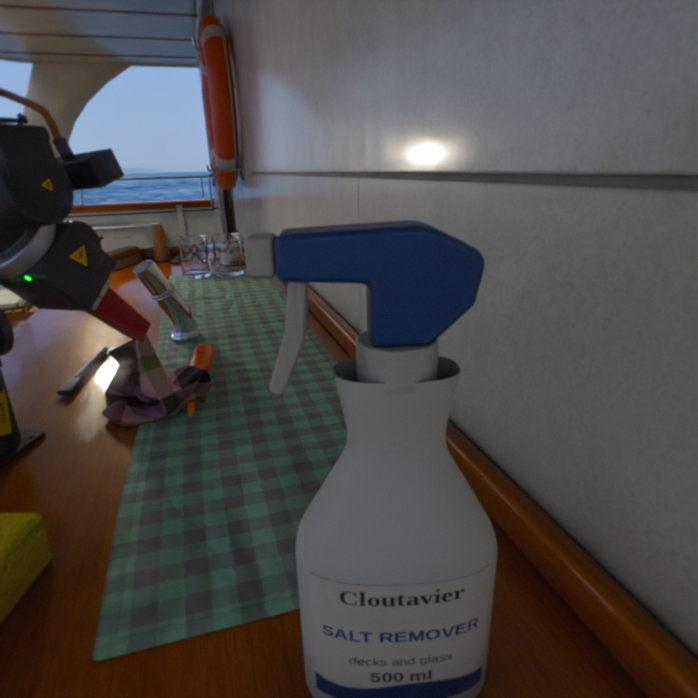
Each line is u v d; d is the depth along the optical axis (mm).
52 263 430
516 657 283
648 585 274
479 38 350
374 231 183
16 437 512
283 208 1243
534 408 353
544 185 314
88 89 4468
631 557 283
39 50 3877
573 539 330
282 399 606
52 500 432
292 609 317
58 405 610
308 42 793
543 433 346
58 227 446
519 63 313
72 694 270
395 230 183
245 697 266
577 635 295
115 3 2860
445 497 219
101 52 4000
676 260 233
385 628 227
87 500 431
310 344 793
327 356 740
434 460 218
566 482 329
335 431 529
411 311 193
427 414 208
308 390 629
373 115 563
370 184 618
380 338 197
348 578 220
